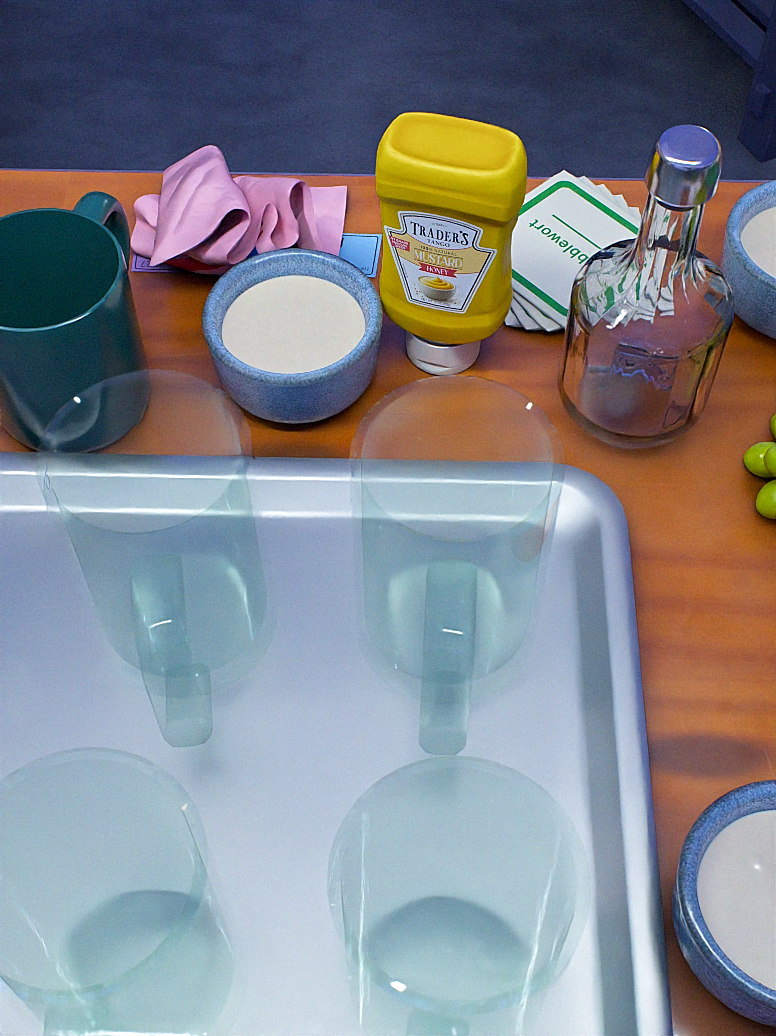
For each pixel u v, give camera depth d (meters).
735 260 0.706
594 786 0.587
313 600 0.644
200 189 0.738
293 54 2.375
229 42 2.395
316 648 0.629
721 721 0.608
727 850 0.537
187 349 0.735
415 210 0.630
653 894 0.550
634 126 2.264
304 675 0.621
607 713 0.599
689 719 0.609
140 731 0.606
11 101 2.305
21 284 0.687
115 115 2.284
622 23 2.422
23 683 0.620
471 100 2.303
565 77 2.337
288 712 0.611
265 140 2.247
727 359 0.730
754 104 2.141
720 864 0.534
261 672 0.622
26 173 0.816
